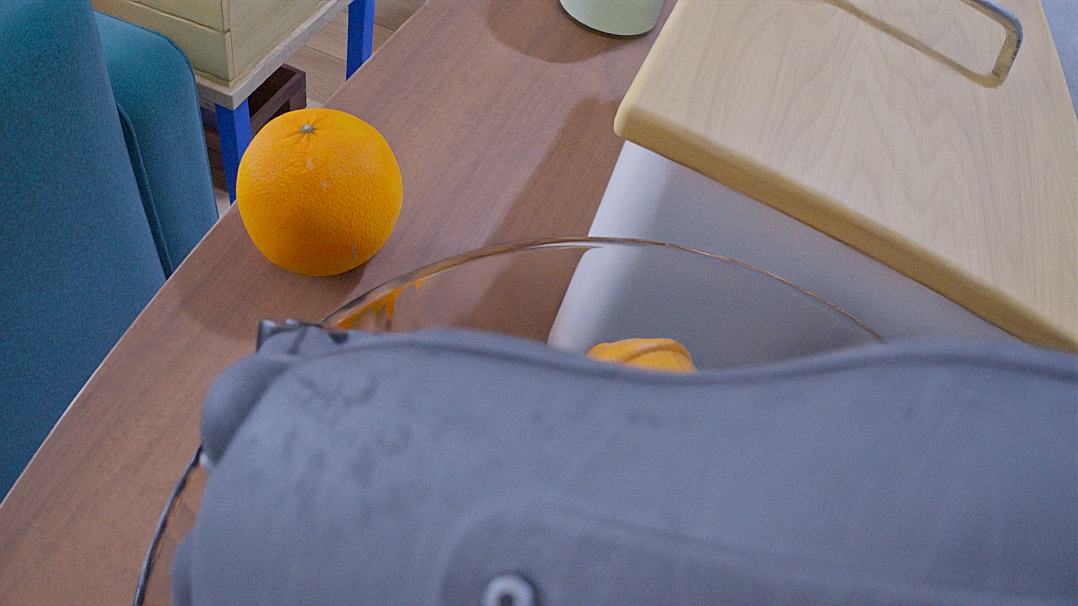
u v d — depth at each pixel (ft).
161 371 1.031
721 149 0.696
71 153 1.947
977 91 0.885
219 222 1.189
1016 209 0.757
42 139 1.798
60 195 1.973
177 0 2.563
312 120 1.031
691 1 0.830
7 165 1.701
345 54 5.264
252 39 2.823
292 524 0.164
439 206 1.292
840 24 0.884
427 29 1.554
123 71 2.159
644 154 0.766
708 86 0.742
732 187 0.722
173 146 2.442
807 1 0.898
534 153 1.404
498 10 1.638
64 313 2.232
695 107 0.718
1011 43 0.878
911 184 0.730
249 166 1.013
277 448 0.177
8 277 1.886
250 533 0.173
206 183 2.785
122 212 2.356
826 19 0.882
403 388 0.169
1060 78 0.999
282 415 0.182
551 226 1.314
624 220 0.842
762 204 0.736
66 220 2.051
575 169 1.402
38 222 1.918
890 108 0.801
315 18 3.178
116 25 2.264
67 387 2.400
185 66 2.342
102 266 2.351
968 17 1.018
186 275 1.124
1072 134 0.903
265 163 0.994
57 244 2.052
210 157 3.757
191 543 0.216
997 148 0.818
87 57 1.848
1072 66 4.818
